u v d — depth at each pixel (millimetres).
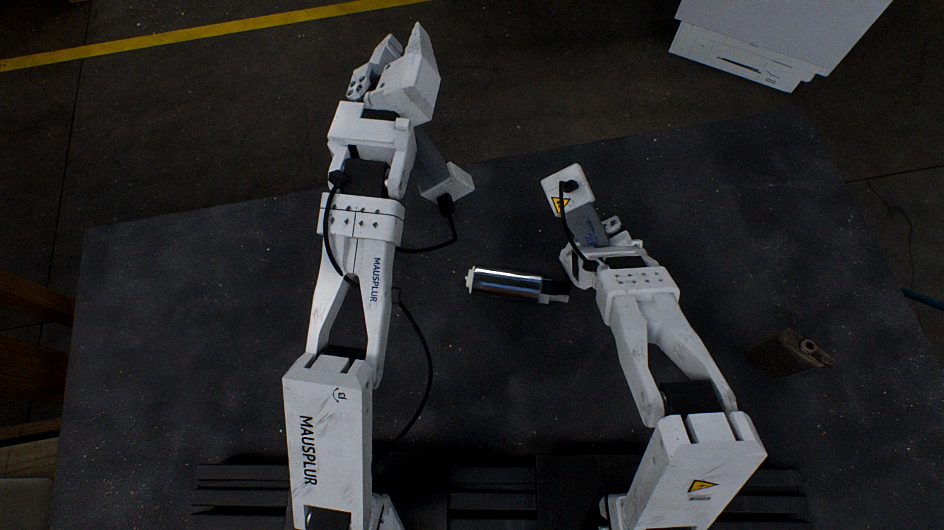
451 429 557
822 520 509
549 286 578
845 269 607
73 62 1860
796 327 583
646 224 640
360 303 617
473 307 609
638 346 334
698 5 1567
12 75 1850
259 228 661
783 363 525
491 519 487
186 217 672
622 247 448
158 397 584
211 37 1877
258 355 598
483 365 582
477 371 580
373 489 421
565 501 484
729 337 582
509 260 630
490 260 631
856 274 604
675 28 1800
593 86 1719
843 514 511
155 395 585
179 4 1949
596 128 1655
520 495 493
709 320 591
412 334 599
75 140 1726
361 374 320
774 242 624
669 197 653
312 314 349
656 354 579
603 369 575
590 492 486
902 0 1807
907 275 1426
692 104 1675
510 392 570
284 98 1755
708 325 589
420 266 631
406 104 371
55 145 1721
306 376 316
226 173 1649
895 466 525
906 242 1463
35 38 1915
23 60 1875
